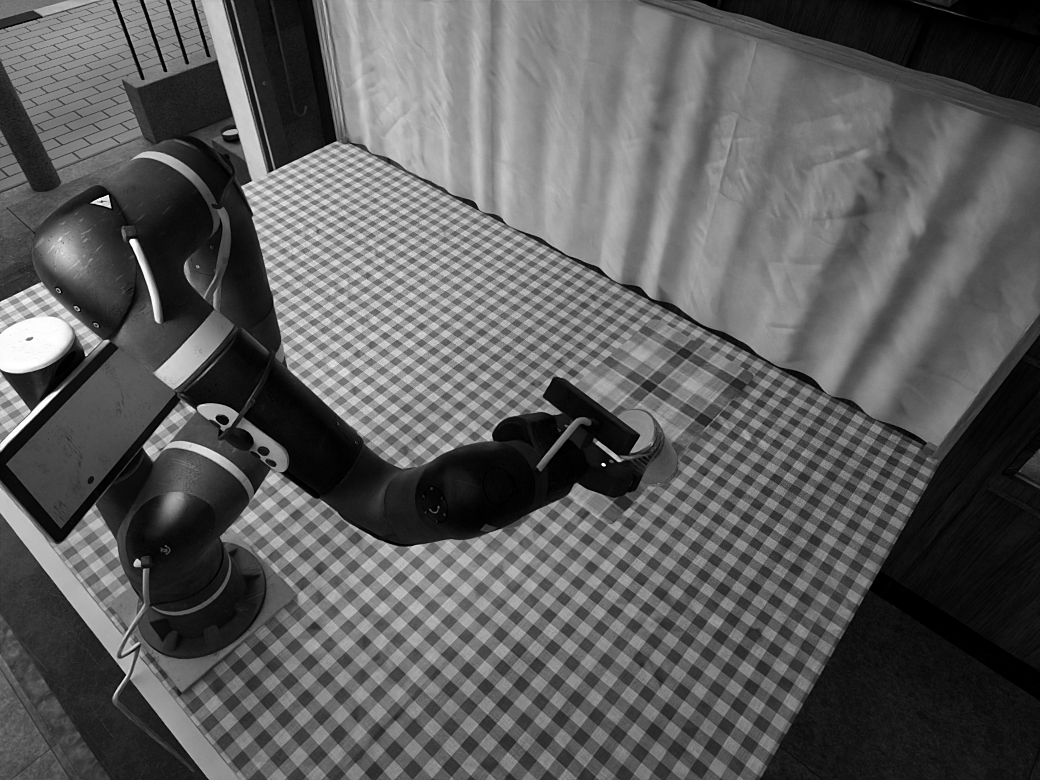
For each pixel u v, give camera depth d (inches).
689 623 47.44
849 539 51.97
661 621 47.50
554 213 72.16
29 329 30.07
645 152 60.42
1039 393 54.71
